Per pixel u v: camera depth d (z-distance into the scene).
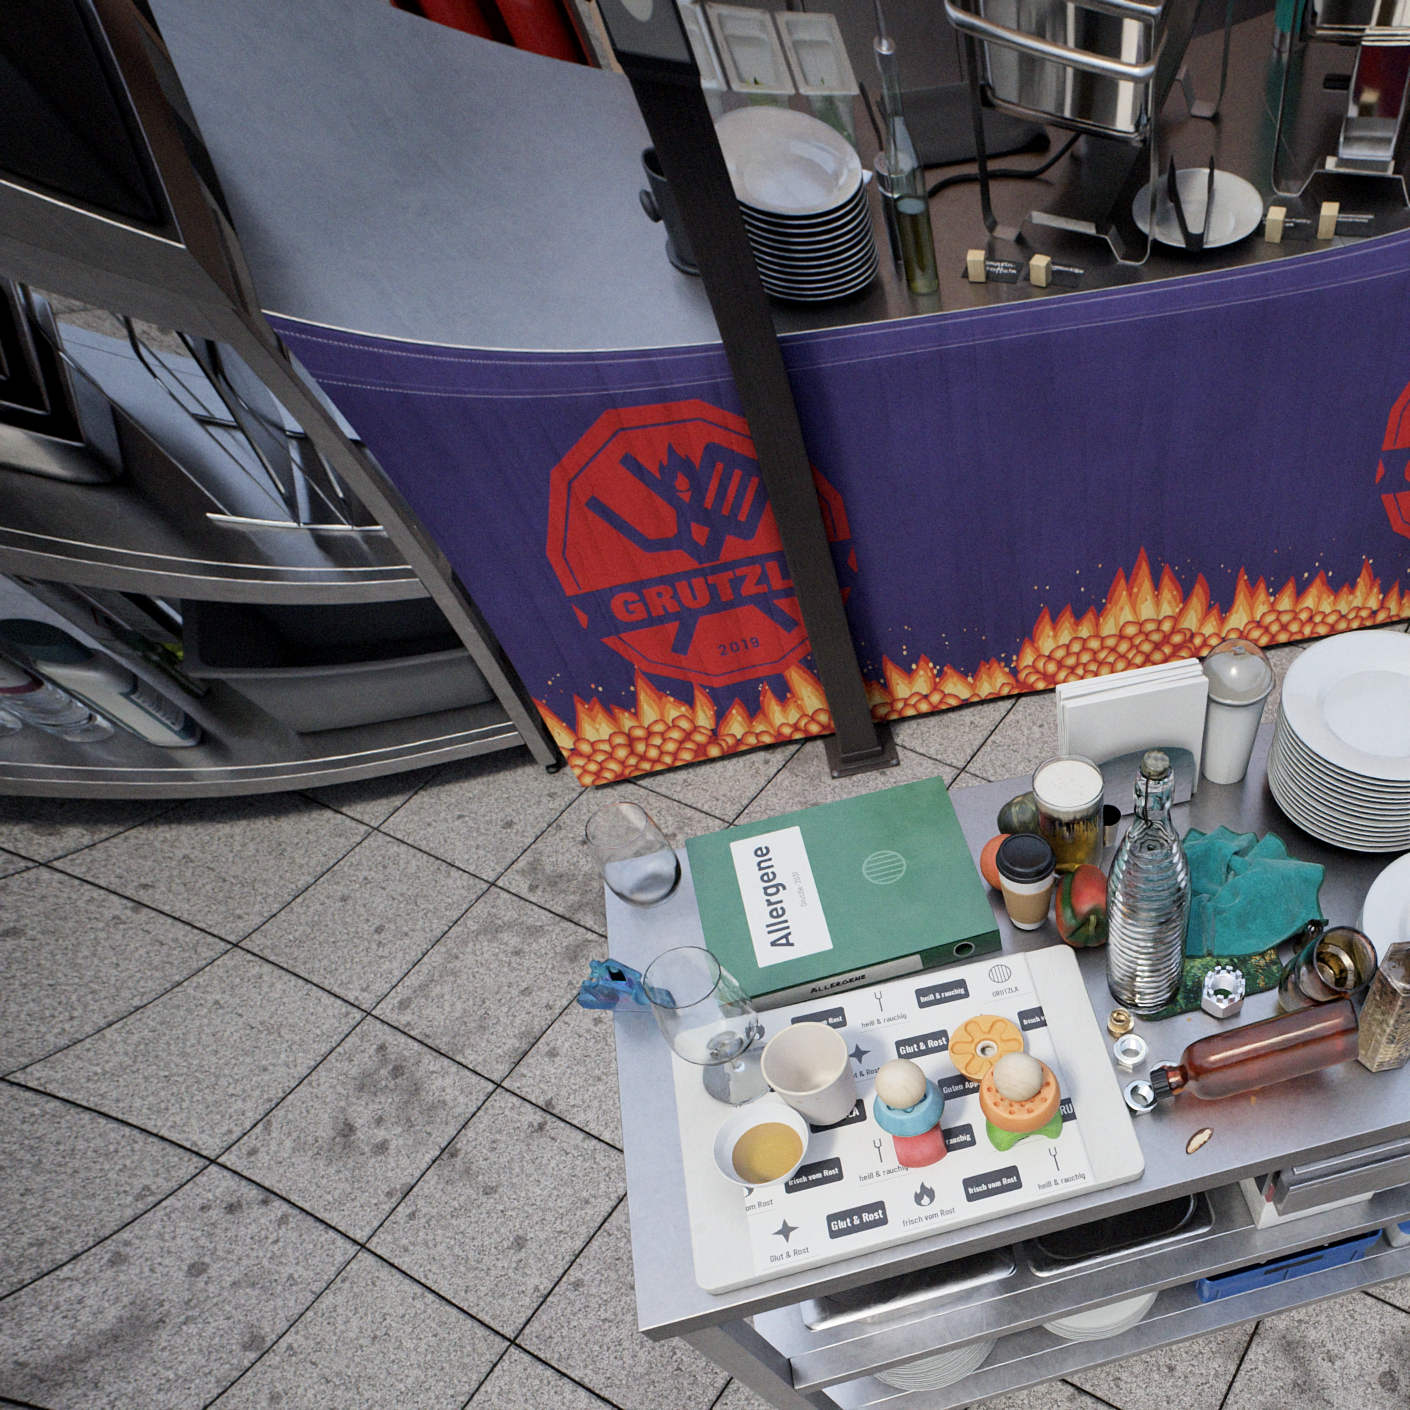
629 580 2.010
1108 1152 1.017
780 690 2.337
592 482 1.838
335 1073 2.068
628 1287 1.859
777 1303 0.991
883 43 1.616
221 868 2.318
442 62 1.952
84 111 1.670
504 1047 2.096
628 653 2.143
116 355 2.176
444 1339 1.810
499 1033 2.112
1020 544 2.198
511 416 1.735
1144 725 1.150
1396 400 2.137
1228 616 2.519
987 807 1.258
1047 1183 1.001
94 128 1.666
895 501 2.035
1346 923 1.176
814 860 1.172
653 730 2.322
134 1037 2.104
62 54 1.706
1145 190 1.923
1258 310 1.912
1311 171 1.941
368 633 2.462
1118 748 1.168
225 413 2.153
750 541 2.021
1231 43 2.158
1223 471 2.177
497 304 1.727
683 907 1.185
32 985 2.157
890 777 2.447
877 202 1.936
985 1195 0.995
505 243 1.796
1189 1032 1.107
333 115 1.852
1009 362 1.868
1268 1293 1.666
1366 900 1.121
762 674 2.289
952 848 1.181
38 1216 1.924
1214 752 1.232
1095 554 2.265
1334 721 1.163
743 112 1.765
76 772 2.234
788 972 1.100
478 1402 1.759
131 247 1.677
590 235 1.832
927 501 2.054
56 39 1.716
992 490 2.075
